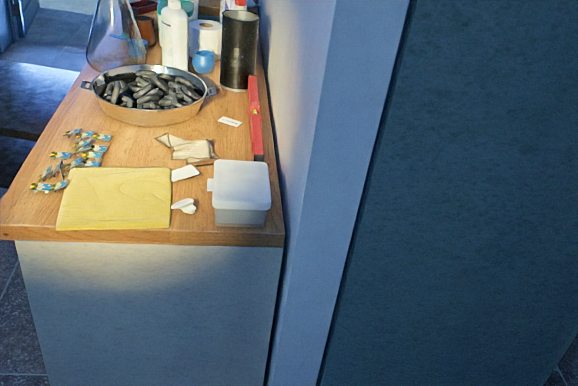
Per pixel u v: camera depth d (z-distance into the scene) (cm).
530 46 75.6
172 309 104.6
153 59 157.9
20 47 372.2
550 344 118.9
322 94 76.3
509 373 123.8
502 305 108.8
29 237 90.6
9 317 177.2
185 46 143.4
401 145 83.2
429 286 103.1
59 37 397.4
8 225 88.7
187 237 94.3
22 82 228.1
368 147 82.5
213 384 120.2
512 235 97.4
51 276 96.2
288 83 113.2
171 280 100.0
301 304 102.0
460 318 109.9
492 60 76.3
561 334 117.2
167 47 143.5
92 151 110.5
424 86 77.5
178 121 125.3
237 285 102.7
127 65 137.7
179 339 110.0
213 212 98.9
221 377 119.0
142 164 109.4
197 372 117.0
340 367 115.3
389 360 115.7
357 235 93.7
